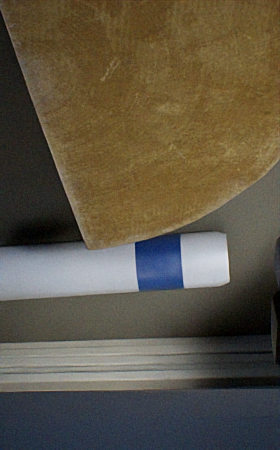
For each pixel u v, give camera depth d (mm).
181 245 333
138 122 266
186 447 93
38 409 98
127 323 382
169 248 333
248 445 93
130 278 334
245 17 242
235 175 284
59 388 378
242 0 238
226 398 100
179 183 284
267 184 327
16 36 243
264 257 354
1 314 377
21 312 376
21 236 345
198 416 97
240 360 380
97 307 374
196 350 383
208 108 263
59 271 335
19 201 332
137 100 260
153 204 291
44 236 345
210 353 383
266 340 386
